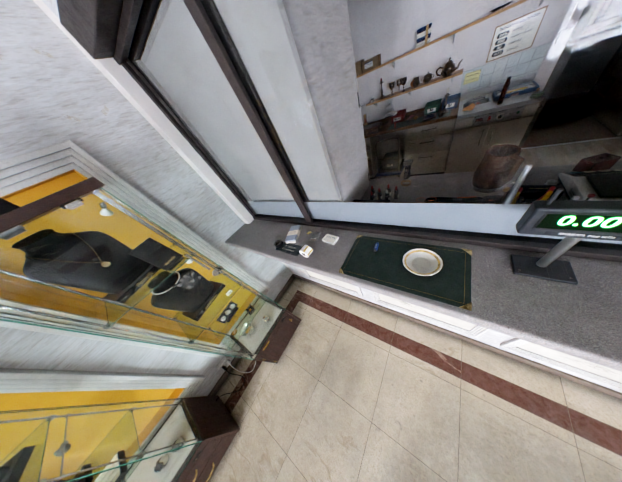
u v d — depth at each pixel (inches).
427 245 25.72
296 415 45.66
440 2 67.08
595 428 30.52
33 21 23.03
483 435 33.88
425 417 37.97
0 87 22.06
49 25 23.95
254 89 22.89
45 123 24.92
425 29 70.59
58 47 24.75
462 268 21.59
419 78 85.76
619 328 14.00
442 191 33.33
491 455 32.07
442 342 46.12
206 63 23.63
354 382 46.43
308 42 18.28
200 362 50.48
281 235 41.96
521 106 63.39
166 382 43.04
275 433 44.54
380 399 42.40
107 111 29.22
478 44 70.45
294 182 33.65
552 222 14.55
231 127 31.02
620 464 27.70
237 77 20.88
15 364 26.24
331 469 37.28
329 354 53.32
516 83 73.01
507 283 18.87
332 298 66.84
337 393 46.01
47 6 22.46
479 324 17.86
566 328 15.00
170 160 37.09
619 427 29.86
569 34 59.64
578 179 22.10
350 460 37.27
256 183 42.04
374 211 29.62
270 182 38.91
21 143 23.76
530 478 29.35
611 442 29.18
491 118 69.29
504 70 72.32
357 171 35.08
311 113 22.29
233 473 41.95
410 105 95.49
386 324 53.86
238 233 50.99
